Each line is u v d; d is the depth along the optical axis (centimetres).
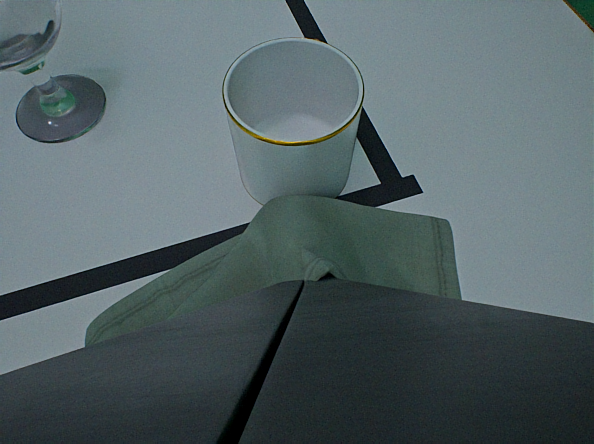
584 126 25.1
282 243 13.1
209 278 19.7
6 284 20.6
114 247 21.5
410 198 22.8
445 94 26.2
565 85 26.6
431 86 26.5
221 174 23.5
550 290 20.5
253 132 17.2
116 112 25.6
